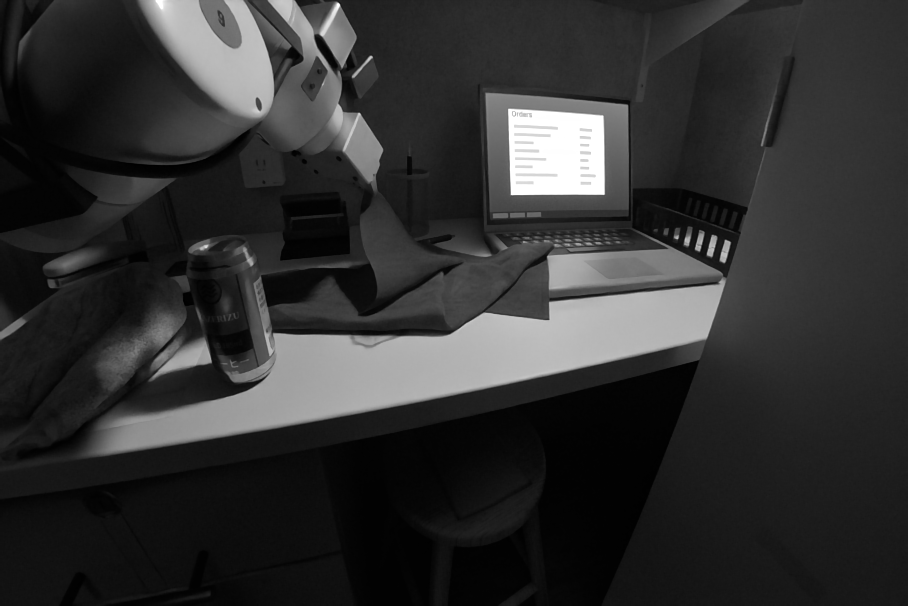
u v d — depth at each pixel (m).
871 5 0.180
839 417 0.226
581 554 0.886
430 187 0.714
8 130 0.135
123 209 0.212
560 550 0.896
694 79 0.791
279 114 0.278
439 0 0.585
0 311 0.386
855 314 0.213
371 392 0.287
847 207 0.211
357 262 0.527
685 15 0.614
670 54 0.748
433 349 0.341
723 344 0.317
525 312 0.403
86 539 0.264
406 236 0.502
